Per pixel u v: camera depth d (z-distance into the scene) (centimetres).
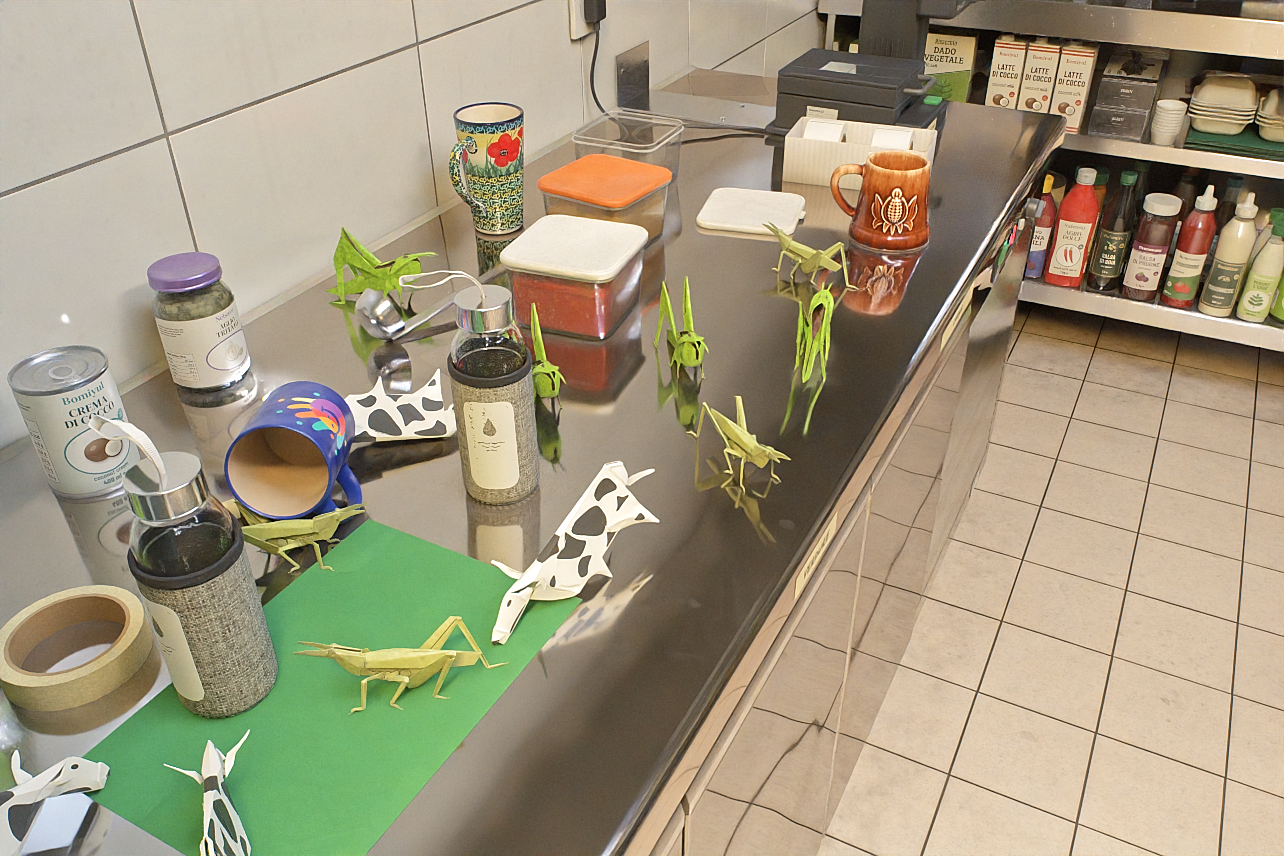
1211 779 171.1
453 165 128.1
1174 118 237.1
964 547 219.8
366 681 69.7
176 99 104.3
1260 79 263.2
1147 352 287.2
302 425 81.1
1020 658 193.6
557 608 79.3
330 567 83.0
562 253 111.9
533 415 87.7
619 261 110.0
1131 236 266.0
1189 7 226.8
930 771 172.9
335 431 84.8
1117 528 224.6
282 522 82.5
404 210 139.6
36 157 93.1
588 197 125.6
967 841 162.0
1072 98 244.4
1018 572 213.5
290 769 67.2
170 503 61.8
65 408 86.6
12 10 88.0
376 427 95.4
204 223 111.1
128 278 104.6
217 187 111.5
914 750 176.4
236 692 69.4
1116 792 169.2
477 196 135.0
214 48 106.7
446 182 146.2
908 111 164.1
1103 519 227.1
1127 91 240.1
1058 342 292.2
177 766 67.5
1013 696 186.0
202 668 67.5
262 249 119.2
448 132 143.8
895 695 186.5
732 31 218.8
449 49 139.6
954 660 193.3
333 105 123.4
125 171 101.3
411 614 78.9
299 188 121.9
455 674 73.9
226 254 114.8
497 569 83.1
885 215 130.5
